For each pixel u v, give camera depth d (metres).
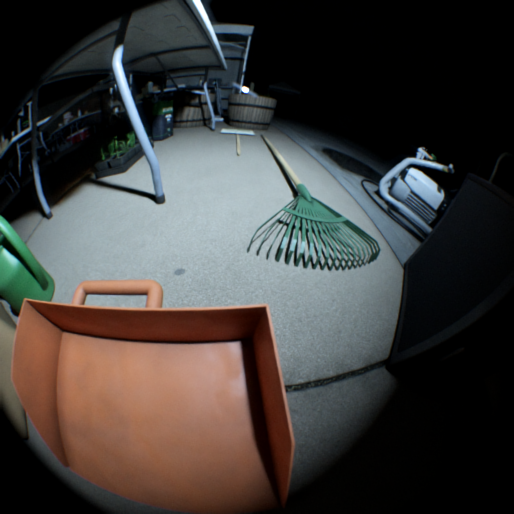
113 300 0.286
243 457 0.162
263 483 0.129
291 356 0.281
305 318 0.330
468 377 0.115
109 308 0.156
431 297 0.249
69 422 0.100
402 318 0.326
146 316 0.179
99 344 0.224
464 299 0.142
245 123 1.582
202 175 0.655
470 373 0.111
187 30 0.186
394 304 0.380
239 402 0.221
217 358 0.261
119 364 0.215
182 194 0.545
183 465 0.135
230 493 0.110
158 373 0.226
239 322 0.222
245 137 1.266
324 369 0.270
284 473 0.109
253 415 0.210
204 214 0.486
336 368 0.272
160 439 0.157
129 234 0.402
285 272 0.395
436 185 0.560
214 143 1.032
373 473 0.117
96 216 0.434
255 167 0.775
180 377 0.230
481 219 0.129
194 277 0.353
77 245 0.349
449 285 0.200
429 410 0.186
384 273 0.448
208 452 0.160
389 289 0.411
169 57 0.466
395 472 0.098
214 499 0.096
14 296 0.117
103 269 0.323
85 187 0.563
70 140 1.961
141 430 0.157
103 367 0.202
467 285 0.145
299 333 0.310
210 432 0.183
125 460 0.106
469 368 0.110
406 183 0.698
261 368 0.222
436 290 0.240
